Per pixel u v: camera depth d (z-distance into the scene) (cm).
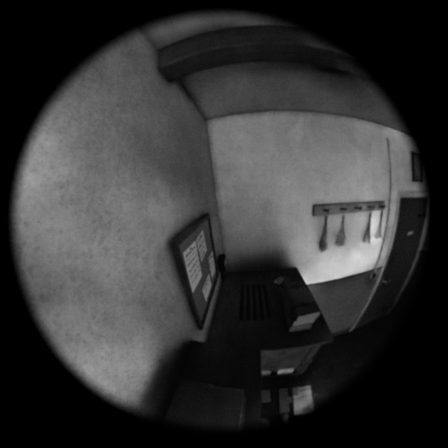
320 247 84.4
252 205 92.1
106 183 15.6
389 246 73.4
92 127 11.6
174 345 25.9
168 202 33.7
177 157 39.4
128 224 20.1
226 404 9.8
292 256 96.6
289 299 49.6
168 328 25.7
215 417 7.6
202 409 9.0
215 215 88.6
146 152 24.7
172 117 35.2
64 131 7.7
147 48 16.2
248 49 19.4
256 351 28.0
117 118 15.7
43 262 6.3
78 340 7.2
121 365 10.9
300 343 36.0
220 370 23.7
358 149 63.9
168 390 16.9
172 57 21.1
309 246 92.0
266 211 91.4
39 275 5.6
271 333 44.5
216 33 16.8
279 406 30.3
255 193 89.6
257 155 82.4
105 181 15.4
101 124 13.0
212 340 45.6
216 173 90.5
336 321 107.7
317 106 57.0
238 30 15.6
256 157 82.9
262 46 17.8
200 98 54.8
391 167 56.2
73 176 10.3
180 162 41.6
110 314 13.2
